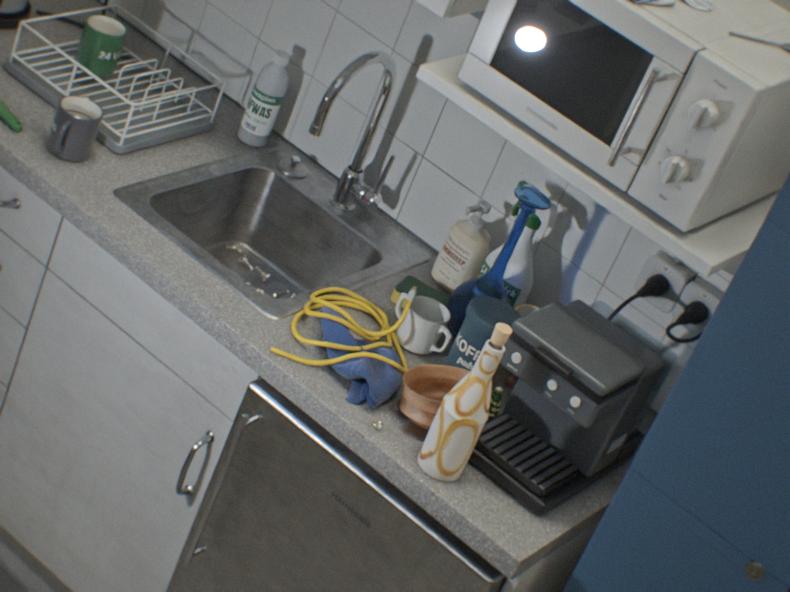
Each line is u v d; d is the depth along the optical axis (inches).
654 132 110.50
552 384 115.19
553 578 122.62
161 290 126.41
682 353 131.39
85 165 133.96
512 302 134.10
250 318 125.26
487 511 116.87
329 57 143.57
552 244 135.61
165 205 135.99
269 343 123.61
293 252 143.49
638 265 131.80
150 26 153.67
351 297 132.05
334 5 142.12
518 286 133.47
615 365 115.60
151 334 130.22
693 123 107.36
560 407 115.48
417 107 139.81
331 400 120.74
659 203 111.36
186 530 132.77
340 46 142.70
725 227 114.93
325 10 142.74
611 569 114.38
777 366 104.50
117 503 136.35
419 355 128.96
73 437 137.47
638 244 131.40
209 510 126.32
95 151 136.08
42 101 139.31
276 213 143.74
